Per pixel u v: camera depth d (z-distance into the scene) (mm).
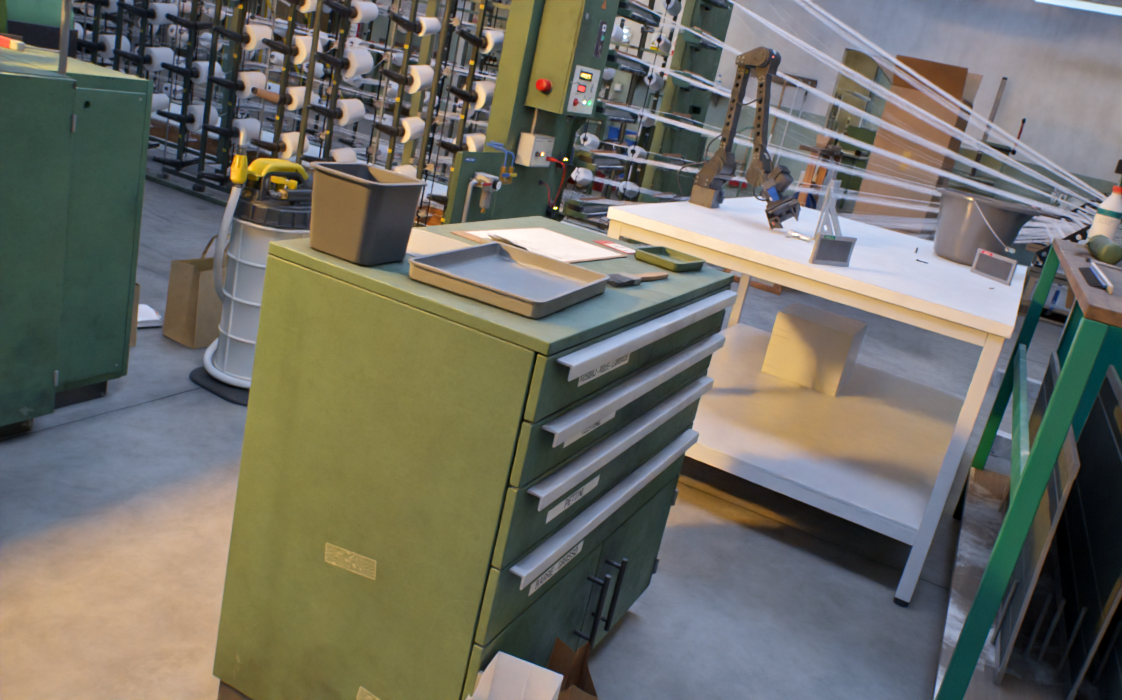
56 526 2062
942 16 10383
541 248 1825
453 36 13100
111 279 2577
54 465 2303
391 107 13735
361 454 1412
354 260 1399
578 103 4428
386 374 1367
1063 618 2199
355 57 4956
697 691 2001
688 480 3081
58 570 1918
